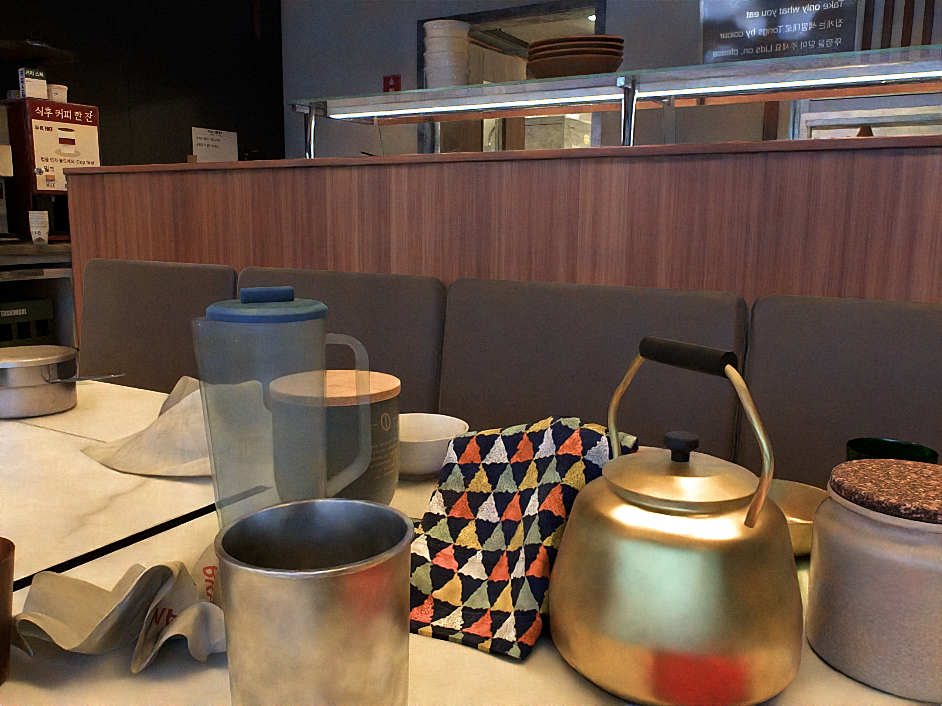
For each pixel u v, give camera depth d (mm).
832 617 522
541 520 576
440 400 1594
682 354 505
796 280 1264
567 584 512
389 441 753
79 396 1280
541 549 565
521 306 1498
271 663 401
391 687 427
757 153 1268
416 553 602
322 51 4882
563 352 1456
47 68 3740
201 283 1932
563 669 522
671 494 483
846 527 514
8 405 1125
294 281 1783
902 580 483
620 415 1403
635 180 1374
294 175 1761
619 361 1403
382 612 413
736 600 461
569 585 509
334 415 715
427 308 1604
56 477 893
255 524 470
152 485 869
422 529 626
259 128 4933
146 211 2027
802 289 1262
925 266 1172
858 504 507
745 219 1291
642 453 544
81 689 495
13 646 544
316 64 4919
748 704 469
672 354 512
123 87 4093
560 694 495
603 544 489
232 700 431
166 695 490
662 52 3849
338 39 4809
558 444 610
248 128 4855
